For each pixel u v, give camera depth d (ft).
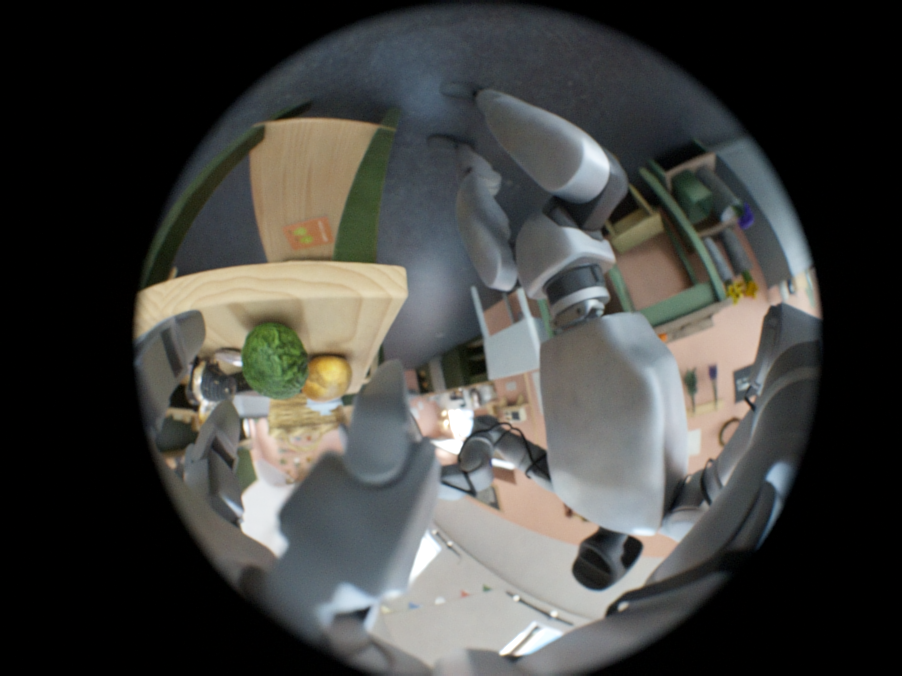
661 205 2.487
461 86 0.795
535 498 6.298
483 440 1.161
